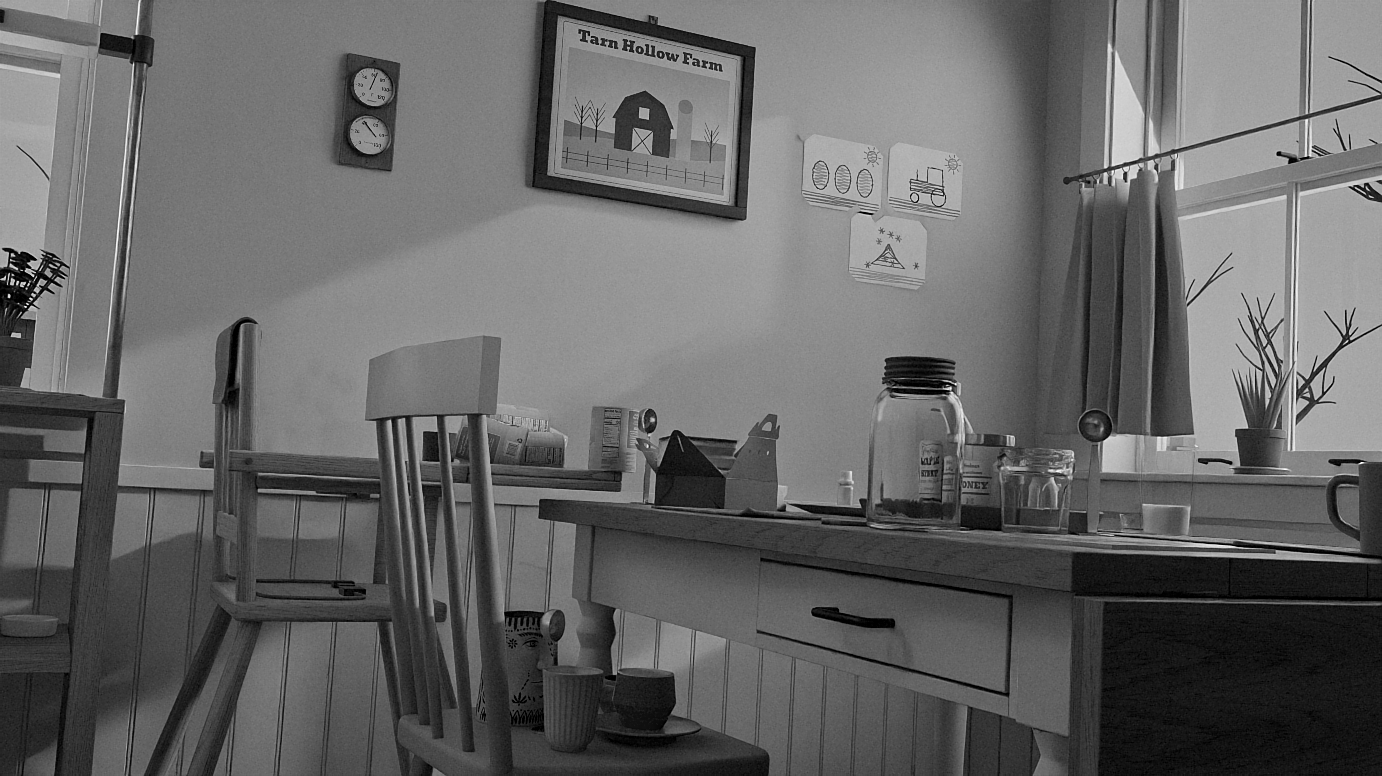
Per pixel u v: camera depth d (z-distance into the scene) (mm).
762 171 2810
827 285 2870
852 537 1253
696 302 2723
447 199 2494
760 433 1880
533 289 2564
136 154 2014
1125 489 2819
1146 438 2947
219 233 2306
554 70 2594
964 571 1097
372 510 2402
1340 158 2557
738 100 2779
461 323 2495
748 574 1537
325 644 2354
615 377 2633
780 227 2823
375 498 2406
